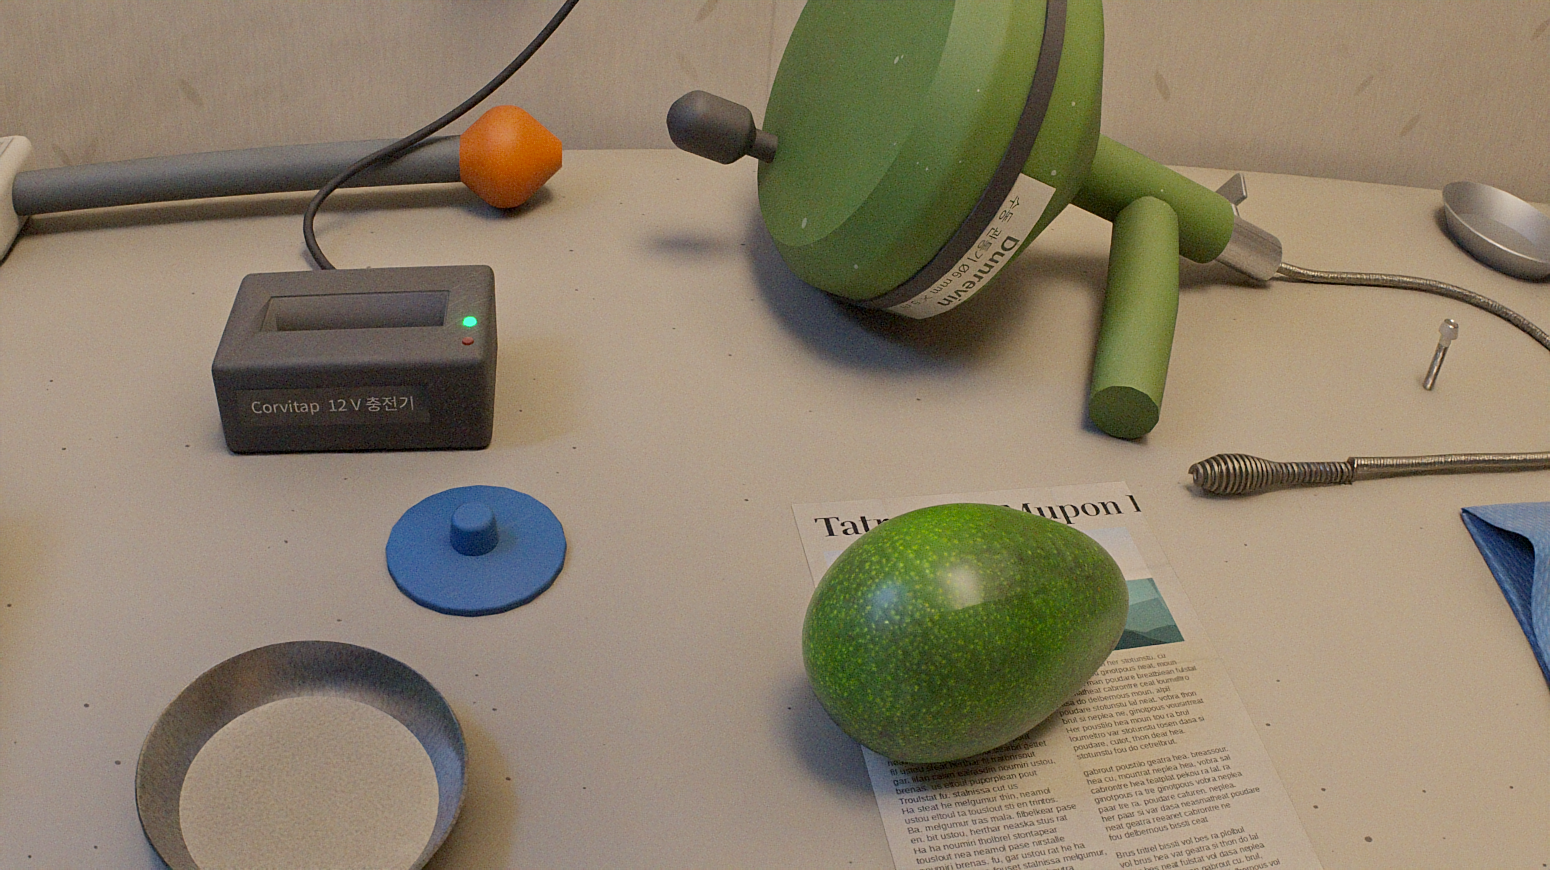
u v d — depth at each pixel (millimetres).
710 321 541
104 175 557
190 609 396
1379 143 727
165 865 303
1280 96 702
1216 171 699
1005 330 551
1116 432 495
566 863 338
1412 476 493
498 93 656
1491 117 720
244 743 355
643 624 409
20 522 419
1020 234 462
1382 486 486
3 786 331
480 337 453
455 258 569
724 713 383
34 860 314
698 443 479
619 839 345
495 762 362
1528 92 709
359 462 459
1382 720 389
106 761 345
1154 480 480
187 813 333
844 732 380
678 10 639
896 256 470
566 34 640
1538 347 587
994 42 430
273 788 344
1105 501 468
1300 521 466
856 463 476
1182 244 567
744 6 642
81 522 422
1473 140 730
